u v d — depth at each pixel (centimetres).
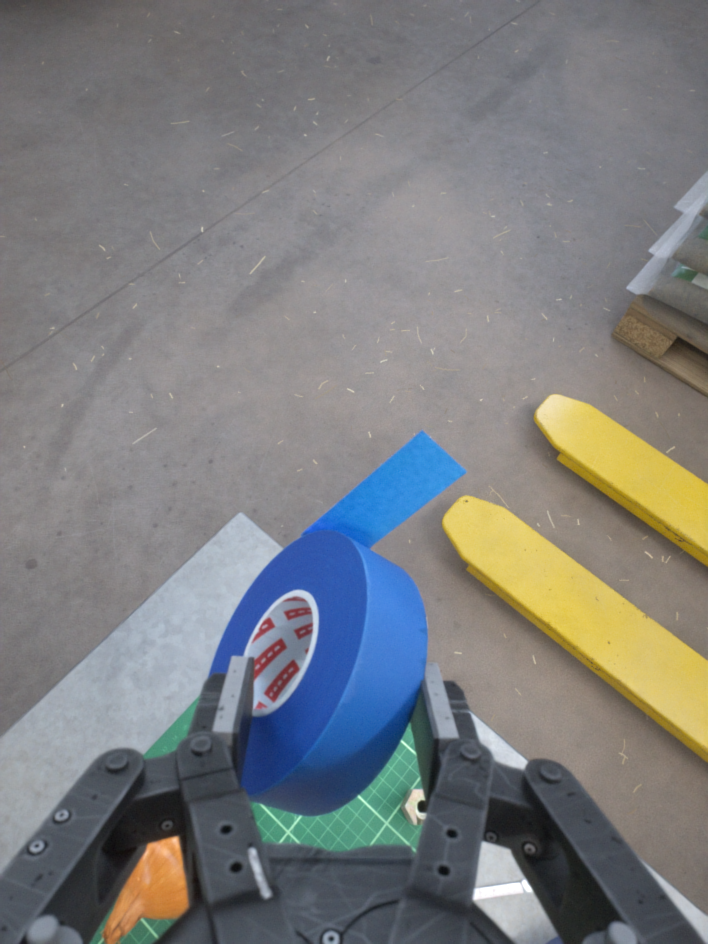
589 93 230.1
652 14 257.7
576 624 131.1
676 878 118.9
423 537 146.9
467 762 15.4
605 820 13.9
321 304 176.7
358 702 17.3
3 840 43.8
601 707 132.2
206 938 11.0
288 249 185.3
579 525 150.9
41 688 126.7
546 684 133.6
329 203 195.2
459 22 245.6
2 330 165.5
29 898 11.4
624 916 11.8
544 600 133.0
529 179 206.5
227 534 55.1
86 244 181.0
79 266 177.1
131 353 164.9
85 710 47.9
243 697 17.4
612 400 168.3
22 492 145.4
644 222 200.7
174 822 14.9
